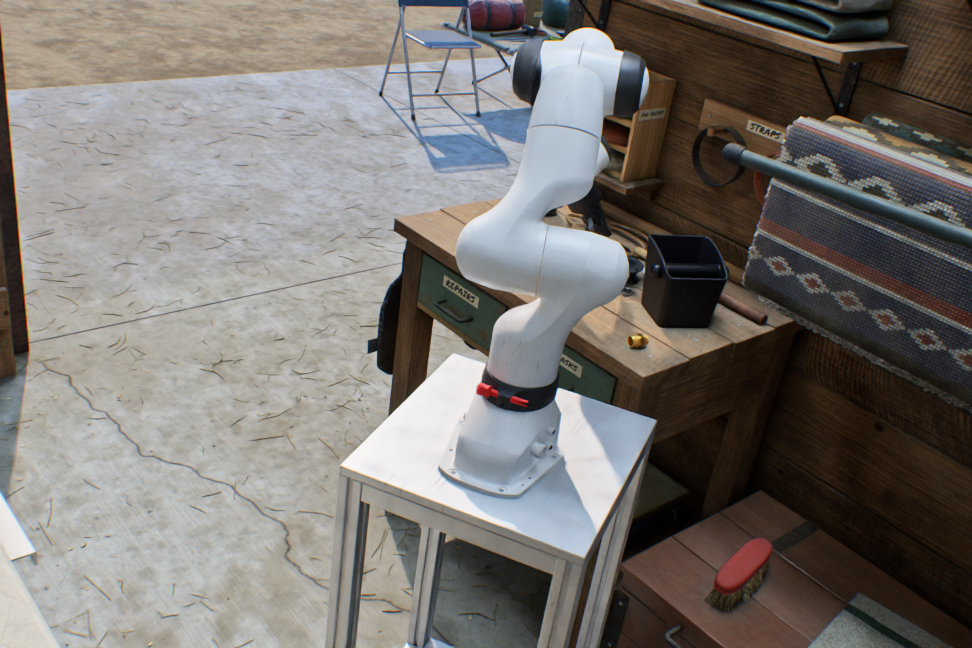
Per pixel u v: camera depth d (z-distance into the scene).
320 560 2.579
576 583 1.456
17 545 1.346
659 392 2.009
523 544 1.469
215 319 3.590
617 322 2.094
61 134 4.990
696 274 2.080
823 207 1.747
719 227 2.405
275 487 2.813
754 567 2.017
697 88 2.368
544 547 1.453
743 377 2.221
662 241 2.139
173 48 6.650
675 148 2.456
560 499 1.543
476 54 7.610
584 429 1.723
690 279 2.042
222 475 2.828
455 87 6.713
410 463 1.574
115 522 2.604
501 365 1.548
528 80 1.574
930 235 1.614
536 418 1.564
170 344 3.402
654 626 2.053
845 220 1.720
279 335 3.550
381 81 6.605
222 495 2.753
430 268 2.413
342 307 3.794
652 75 2.447
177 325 3.518
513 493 1.527
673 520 2.487
